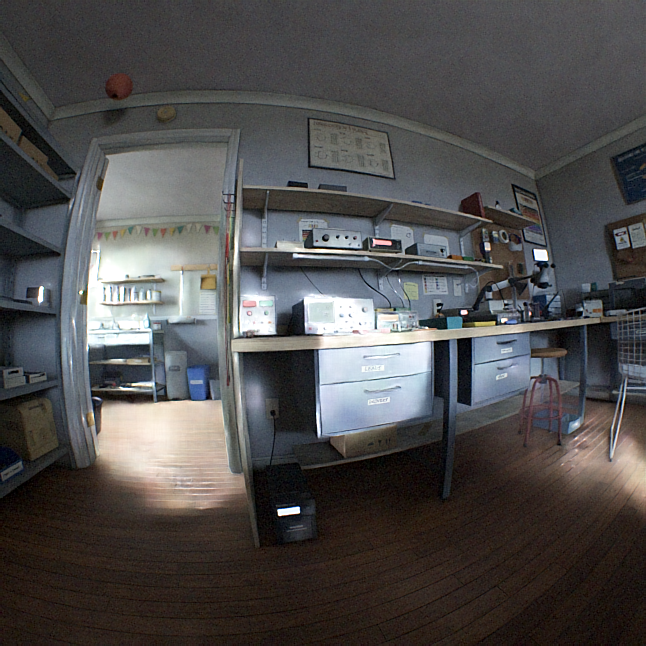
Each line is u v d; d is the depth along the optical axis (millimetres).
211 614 445
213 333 3466
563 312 2037
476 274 1751
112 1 590
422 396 980
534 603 364
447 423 1022
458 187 1950
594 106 1163
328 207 1532
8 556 355
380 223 1715
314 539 825
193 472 1312
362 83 1463
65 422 1079
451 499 990
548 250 2275
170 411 2491
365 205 1512
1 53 495
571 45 783
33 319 1088
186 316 3370
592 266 1838
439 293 1798
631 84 821
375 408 925
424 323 1166
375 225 1685
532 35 828
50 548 481
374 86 1486
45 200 1106
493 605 408
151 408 2532
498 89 1330
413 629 398
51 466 1004
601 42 666
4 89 449
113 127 1270
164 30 866
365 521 924
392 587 561
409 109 1698
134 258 3220
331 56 1232
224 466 1428
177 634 355
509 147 1975
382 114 1767
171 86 1290
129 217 3136
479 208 1706
